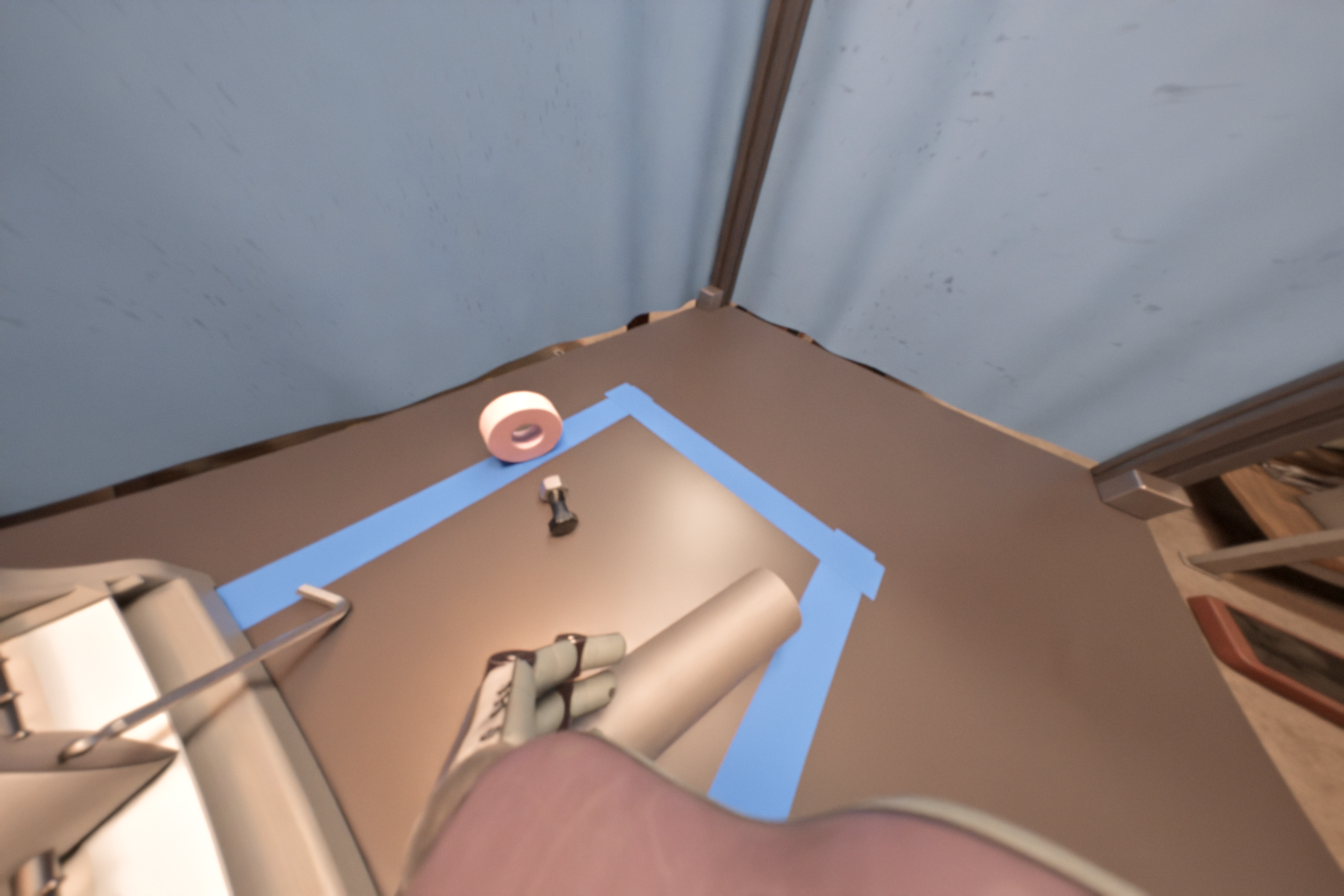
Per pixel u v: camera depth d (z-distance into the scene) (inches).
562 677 4.64
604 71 12.66
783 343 23.16
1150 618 11.84
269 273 9.24
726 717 7.92
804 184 19.74
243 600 8.28
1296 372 13.98
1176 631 11.66
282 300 9.65
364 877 5.81
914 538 12.62
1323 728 40.00
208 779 6.00
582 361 17.72
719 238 23.88
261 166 8.42
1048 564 12.75
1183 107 12.54
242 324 9.58
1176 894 7.53
